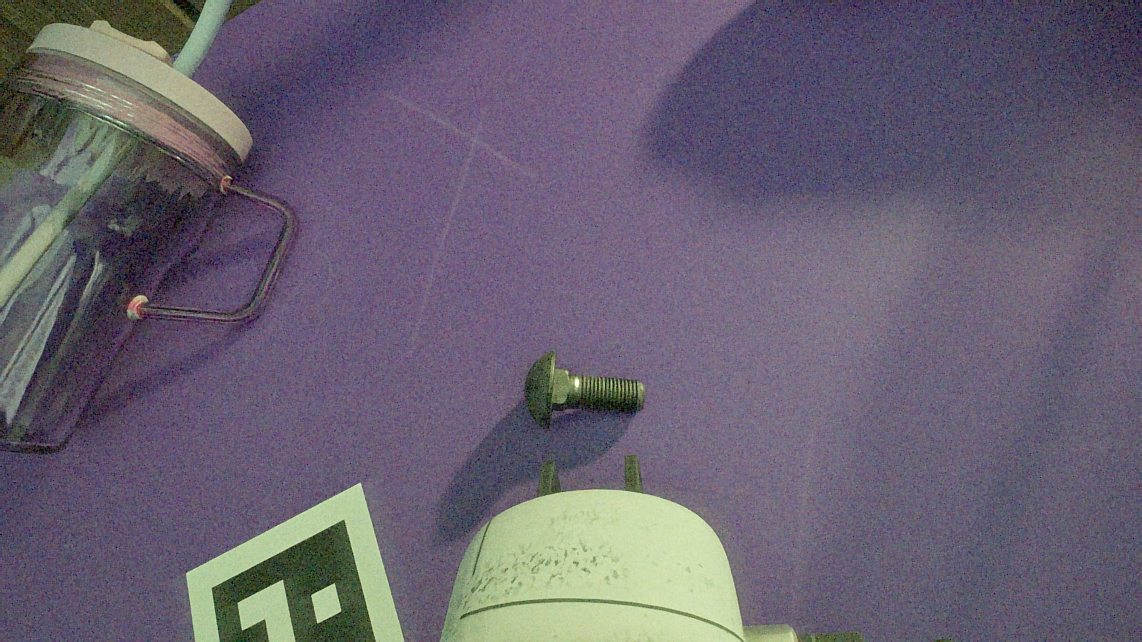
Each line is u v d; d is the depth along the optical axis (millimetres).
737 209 255
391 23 350
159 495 277
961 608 189
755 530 211
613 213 270
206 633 248
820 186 250
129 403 300
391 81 334
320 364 280
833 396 220
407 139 316
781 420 222
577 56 307
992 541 193
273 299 301
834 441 215
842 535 204
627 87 292
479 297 272
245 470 270
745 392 228
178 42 627
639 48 298
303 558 249
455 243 285
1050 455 197
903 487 205
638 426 234
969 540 195
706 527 154
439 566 234
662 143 276
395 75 334
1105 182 223
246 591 250
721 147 268
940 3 265
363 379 272
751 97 273
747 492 216
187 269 322
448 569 233
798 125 262
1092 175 224
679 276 251
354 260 297
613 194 273
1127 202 218
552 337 256
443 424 254
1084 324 208
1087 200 222
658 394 236
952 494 200
